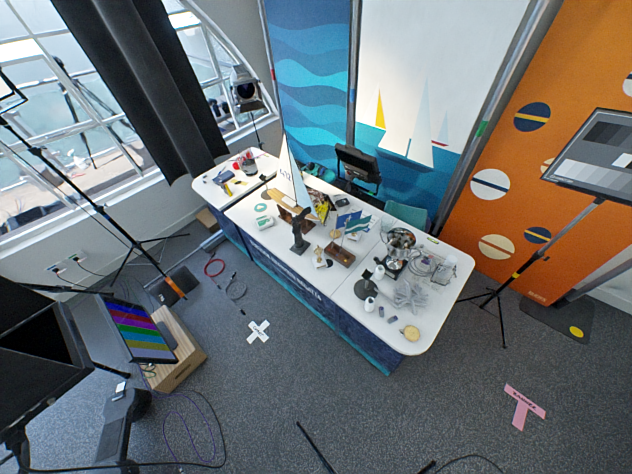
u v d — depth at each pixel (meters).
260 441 1.494
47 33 1.572
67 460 1.518
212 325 1.984
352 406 1.572
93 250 2.206
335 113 2.219
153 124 2.030
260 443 1.488
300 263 1.418
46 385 0.640
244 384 1.694
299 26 1.952
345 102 2.077
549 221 1.627
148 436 1.554
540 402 1.536
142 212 2.360
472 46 1.328
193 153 2.176
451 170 1.799
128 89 1.830
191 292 2.196
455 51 1.387
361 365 1.722
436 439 1.449
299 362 1.761
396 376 1.664
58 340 0.748
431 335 1.112
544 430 1.455
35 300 0.794
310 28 1.898
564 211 1.553
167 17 1.761
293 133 2.799
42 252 1.960
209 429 1.545
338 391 1.630
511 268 1.931
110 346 1.934
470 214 1.943
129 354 1.281
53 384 0.652
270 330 1.926
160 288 2.029
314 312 1.897
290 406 1.595
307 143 2.736
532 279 1.869
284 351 1.817
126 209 2.244
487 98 1.631
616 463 1.355
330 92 2.120
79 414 1.663
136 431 1.576
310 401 1.605
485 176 1.745
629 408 1.501
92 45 1.615
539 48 1.311
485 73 1.356
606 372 1.622
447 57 1.426
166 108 1.877
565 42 1.250
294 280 1.735
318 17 1.806
